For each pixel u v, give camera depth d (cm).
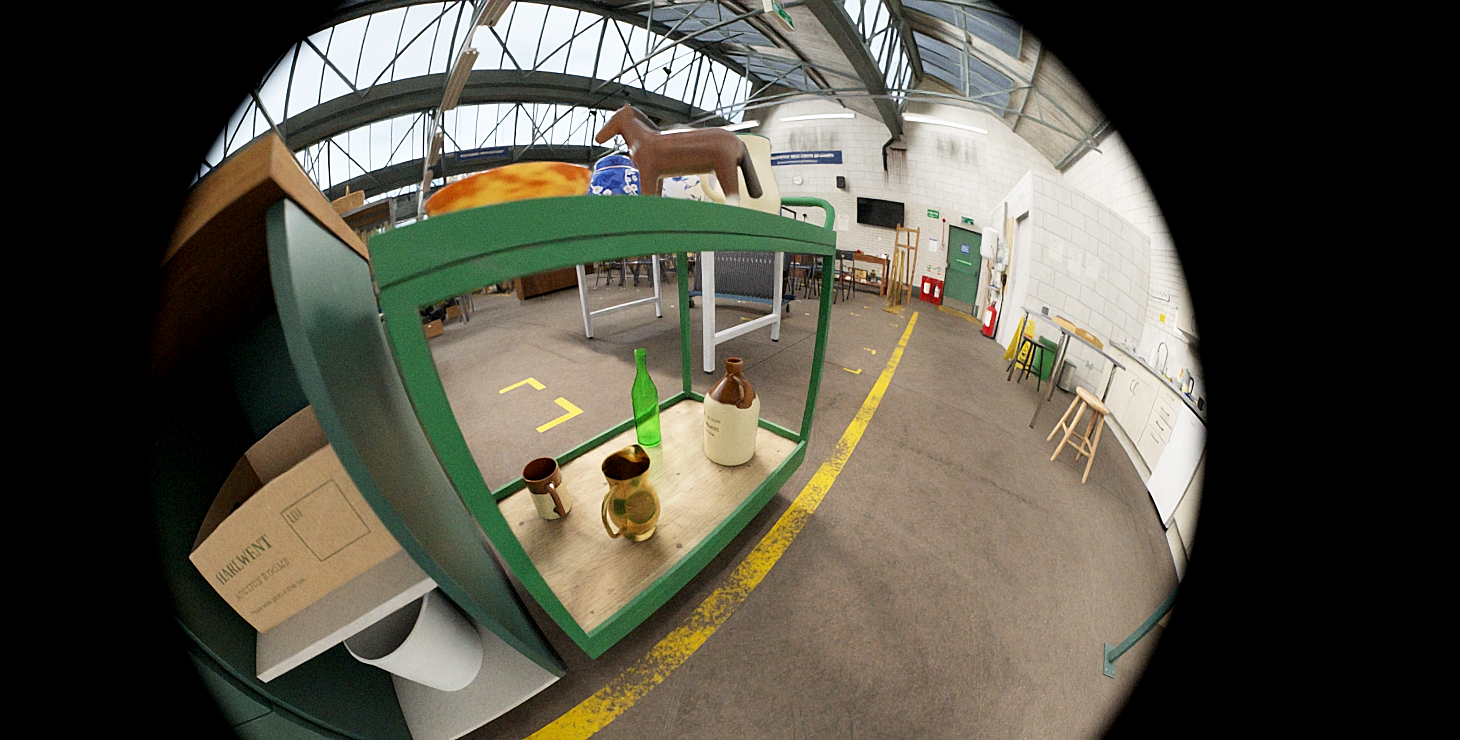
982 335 306.9
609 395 166.7
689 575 60.6
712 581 74.3
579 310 388.4
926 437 116.7
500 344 286.3
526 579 29.4
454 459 20.2
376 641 31.3
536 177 23.2
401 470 26.5
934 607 54.1
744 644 58.7
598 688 50.8
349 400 16.7
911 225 476.5
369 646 28.3
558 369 206.4
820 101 428.3
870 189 499.8
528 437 136.3
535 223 18.0
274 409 26.5
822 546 79.4
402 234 11.8
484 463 120.8
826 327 67.1
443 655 33.8
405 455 31.5
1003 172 221.9
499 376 207.3
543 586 31.7
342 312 18.5
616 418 145.9
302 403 32.2
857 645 52.7
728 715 44.6
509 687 40.7
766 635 59.9
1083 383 132.2
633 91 369.9
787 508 93.3
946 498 84.8
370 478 16.5
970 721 23.3
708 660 56.3
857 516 86.5
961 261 428.5
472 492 22.1
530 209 17.2
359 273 28.0
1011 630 36.5
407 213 688.3
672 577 55.0
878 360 198.3
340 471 18.9
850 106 380.6
